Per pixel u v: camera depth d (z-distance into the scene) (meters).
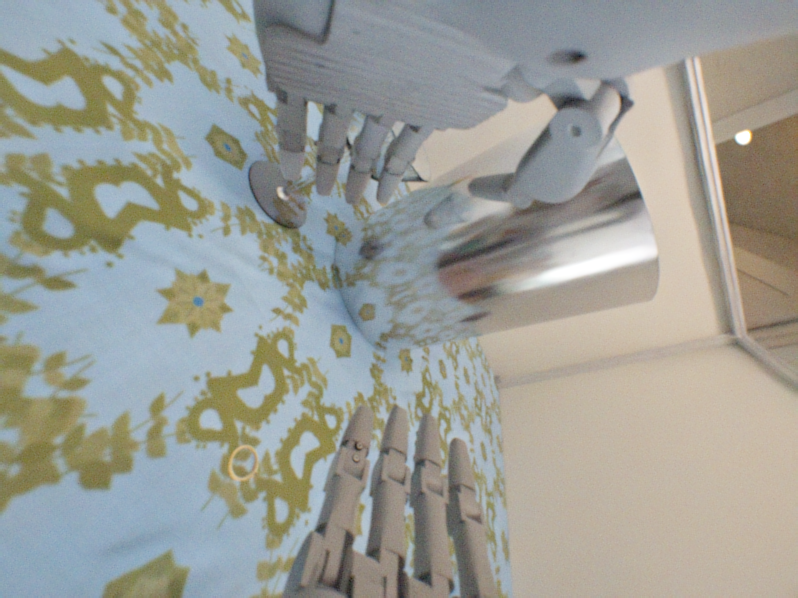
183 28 0.277
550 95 0.087
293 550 0.208
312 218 0.359
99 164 0.181
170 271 0.197
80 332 0.150
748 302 1.417
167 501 0.158
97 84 0.195
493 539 0.524
